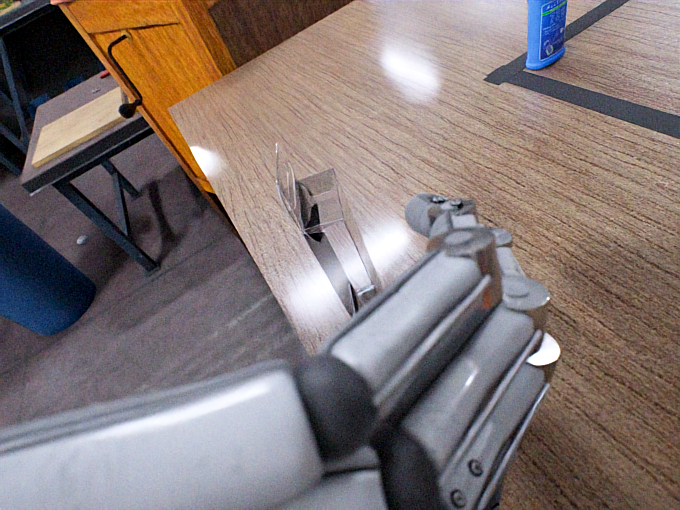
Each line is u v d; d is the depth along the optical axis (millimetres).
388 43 516
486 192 294
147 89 978
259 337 1316
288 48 623
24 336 1734
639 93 309
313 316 271
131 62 920
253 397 57
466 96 382
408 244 286
